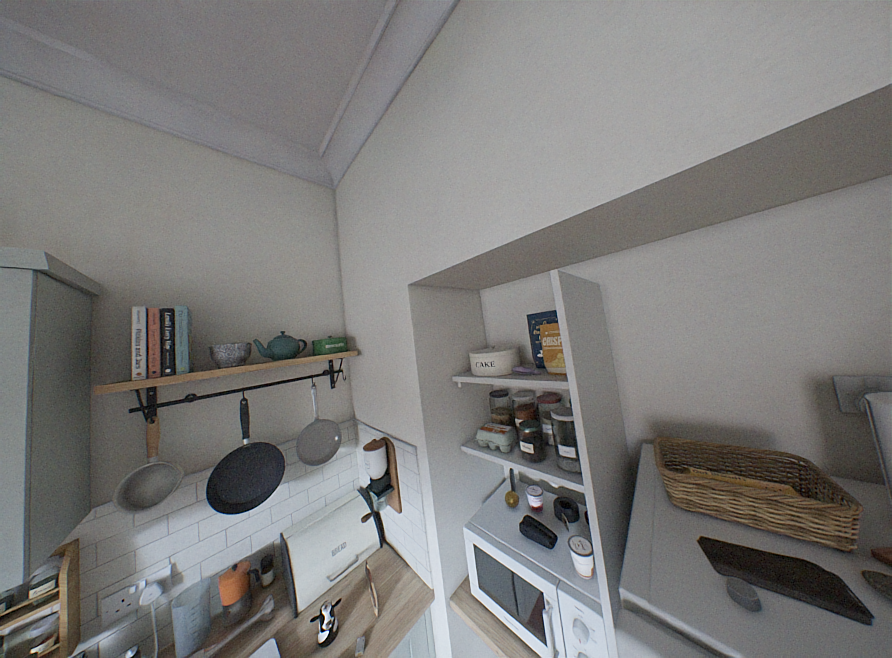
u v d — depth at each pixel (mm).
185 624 764
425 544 844
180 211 932
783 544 364
